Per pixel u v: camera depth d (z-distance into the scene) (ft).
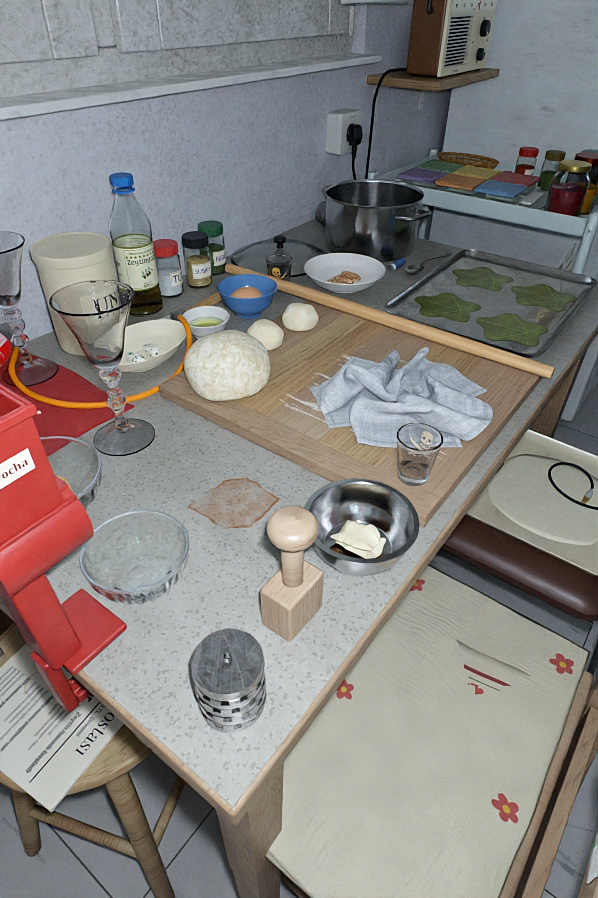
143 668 1.537
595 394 7.023
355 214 3.610
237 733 1.406
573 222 3.928
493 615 2.813
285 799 2.161
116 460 2.204
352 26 4.072
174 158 3.303
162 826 2.939
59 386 2.589
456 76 4.430
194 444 2.284
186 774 1.345
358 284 3.241
